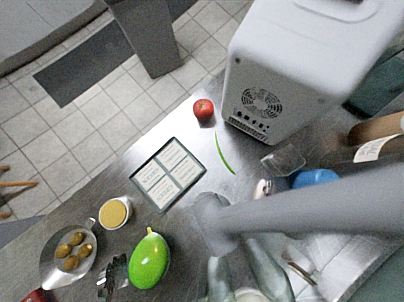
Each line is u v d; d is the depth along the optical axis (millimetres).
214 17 1602
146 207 430
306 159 431
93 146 1415
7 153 1439
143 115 1446
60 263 415
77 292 402
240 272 389
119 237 419
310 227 147
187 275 394
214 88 486
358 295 320
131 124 1436
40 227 435
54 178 1378
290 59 197
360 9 208
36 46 1565
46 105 1512
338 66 190
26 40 1463
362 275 327
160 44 1227
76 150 1416
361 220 117
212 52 1531
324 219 135
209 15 1609
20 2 1331
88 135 1437
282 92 233
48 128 1468
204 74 1492
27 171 1401
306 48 197
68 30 1614
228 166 429
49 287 393
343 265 357
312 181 334
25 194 1364
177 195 426
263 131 367
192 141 458
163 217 422
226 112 391
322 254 388
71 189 1352
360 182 120
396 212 104
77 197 445
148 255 325
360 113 447
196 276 392
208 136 458
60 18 1487
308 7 202
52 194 1353
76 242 413
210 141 455
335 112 451
